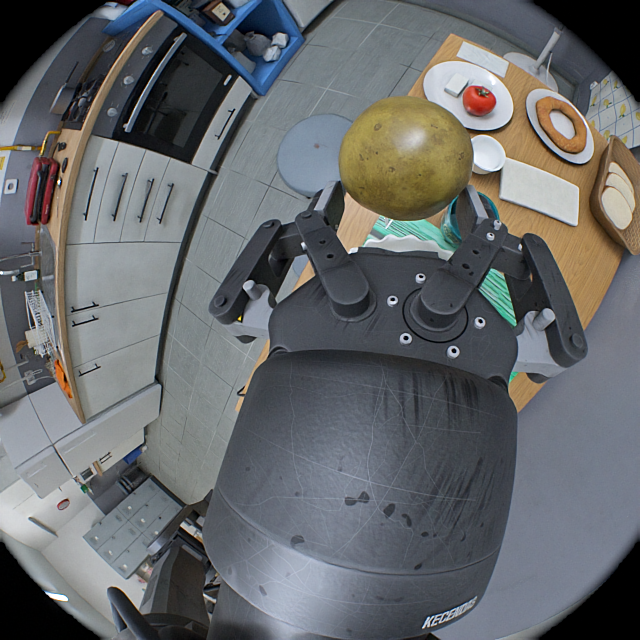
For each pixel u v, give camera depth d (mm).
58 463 869
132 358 1432
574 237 283
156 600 54
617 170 169
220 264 1396
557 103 182
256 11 540
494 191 323
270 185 1169
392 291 71
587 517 119
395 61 756
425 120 66
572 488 184
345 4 628
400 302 69
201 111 807
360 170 95
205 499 253
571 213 264
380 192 98
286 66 916
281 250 113
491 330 57
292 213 1178
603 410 207
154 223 1047
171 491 2950
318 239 84
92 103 365
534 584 104
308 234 87
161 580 82
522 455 341
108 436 1401
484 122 277
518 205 314
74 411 1102
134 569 1477
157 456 2611
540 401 380
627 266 230
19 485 580
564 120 202
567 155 228
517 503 271
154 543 151
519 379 390
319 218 100
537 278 63
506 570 173
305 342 68
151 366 1701
